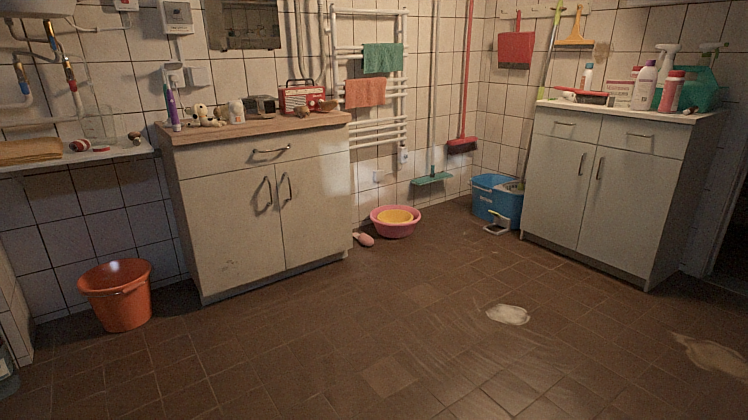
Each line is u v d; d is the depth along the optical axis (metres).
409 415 1.333
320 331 1.725
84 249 1.804
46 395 1.432
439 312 1.836
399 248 2.408
